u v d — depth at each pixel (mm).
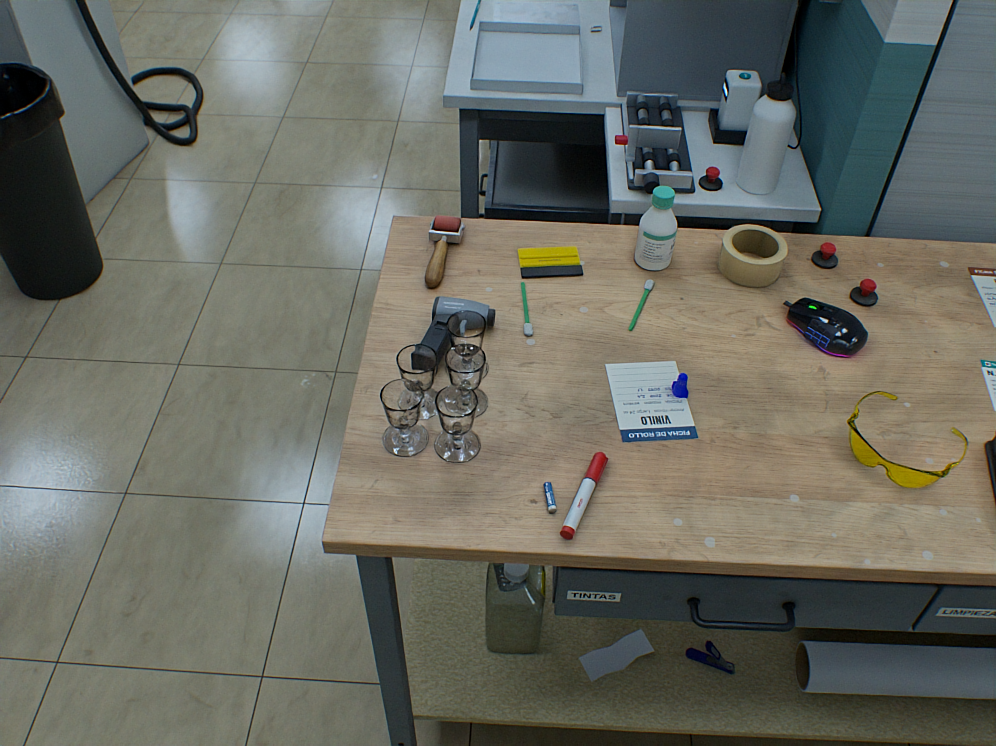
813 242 1524
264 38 3924
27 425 2353
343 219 3004
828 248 1462
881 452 1204
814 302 1368
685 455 1195
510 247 1500
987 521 1127
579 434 1218
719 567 1091
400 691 1461
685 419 1238
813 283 1448
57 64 2756
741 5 1666
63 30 2748
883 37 1318
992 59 1338
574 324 1371
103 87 2991
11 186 2384
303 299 2720
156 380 2475
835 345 1317
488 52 1938
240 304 2700
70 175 2529
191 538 2119
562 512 1128
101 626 1955
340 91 3603
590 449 1200
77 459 2278
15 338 2583
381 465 1176
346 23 4037
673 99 1754
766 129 1493
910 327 1379
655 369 1305
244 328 2627
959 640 1746
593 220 2162
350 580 2049
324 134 3375
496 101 1816
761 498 1148
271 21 4044
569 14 2078
